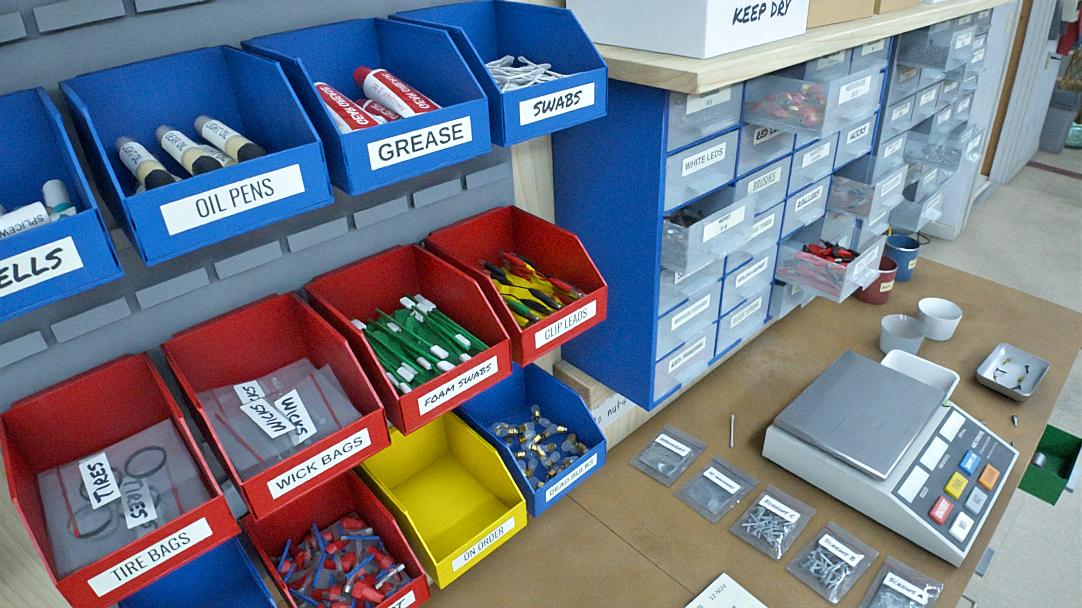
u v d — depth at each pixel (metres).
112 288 0.420
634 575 0.798
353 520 0.611
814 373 1.129
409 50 0.455
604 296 0.584
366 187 0.377
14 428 0.391
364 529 0.618
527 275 0.637
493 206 0.640
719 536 0.844
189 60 0.395
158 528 0.356
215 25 0.408
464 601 0.774
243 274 0.486
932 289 1.356
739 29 0.524
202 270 0.455
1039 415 1.004
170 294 0.444
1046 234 3.524
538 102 0.444
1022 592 1.652
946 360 1.143
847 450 0.856
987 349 1.165
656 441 0.988
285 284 0.514
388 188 0.549
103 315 0.415
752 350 1.194
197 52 0.396
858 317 1.275
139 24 0.375
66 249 0.275
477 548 0.588
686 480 0.930
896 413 0.913
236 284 0.485
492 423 0.749
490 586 0.791
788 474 0.931
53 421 0.410
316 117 0.366
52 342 0.403
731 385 1.110
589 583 0.791
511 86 0.474
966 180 3.304
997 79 3.097
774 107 0.629
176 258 0.445
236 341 0.490
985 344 1.179
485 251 0.640
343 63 0.470
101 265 0.289
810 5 0.616
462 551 0.574
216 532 0.386
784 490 0.906
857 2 0.674
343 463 0.440
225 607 0.549
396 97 0.423
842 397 0.949
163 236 0.305
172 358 0.435
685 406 1.067
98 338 0.424
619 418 0.979
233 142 0.368
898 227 3.237
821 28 0.634
